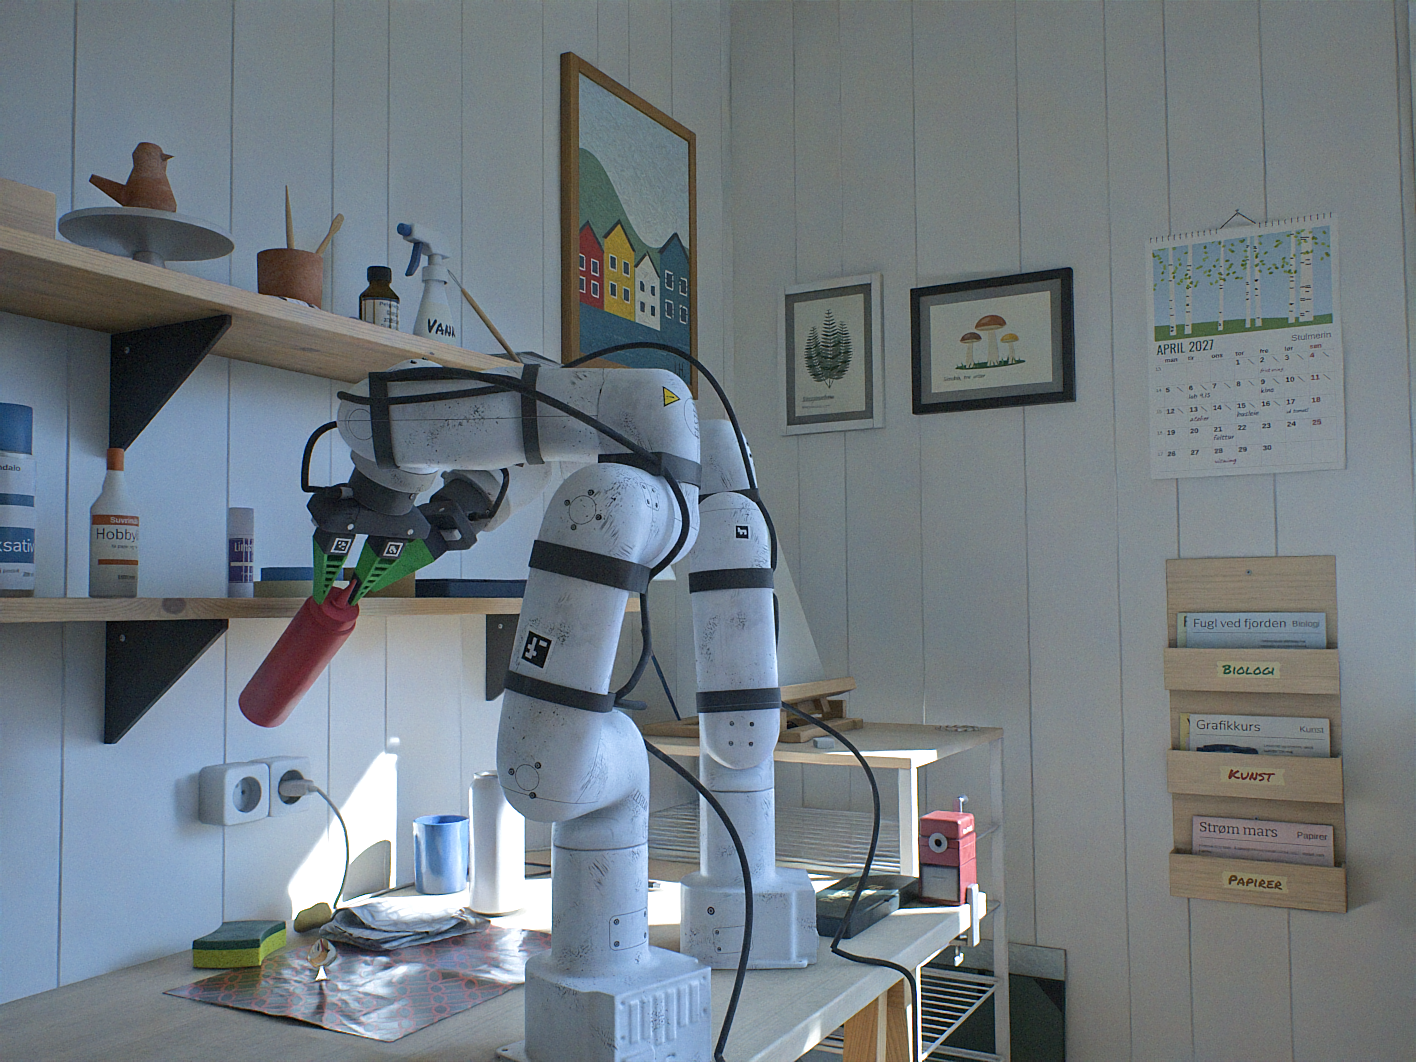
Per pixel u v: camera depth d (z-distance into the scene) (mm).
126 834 1313
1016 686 2254
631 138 2212
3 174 1219
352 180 1632
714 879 1296
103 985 1224
